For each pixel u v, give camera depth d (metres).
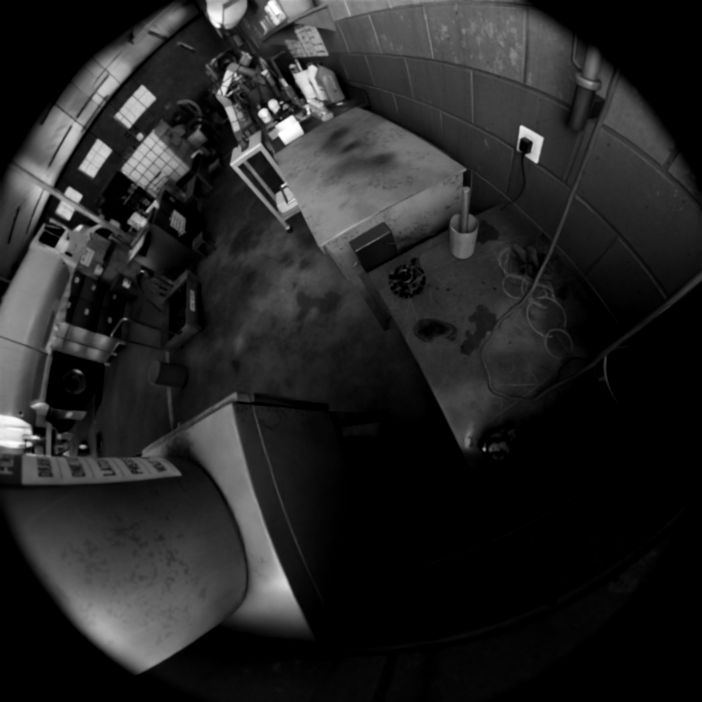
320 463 0.465
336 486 0.470
